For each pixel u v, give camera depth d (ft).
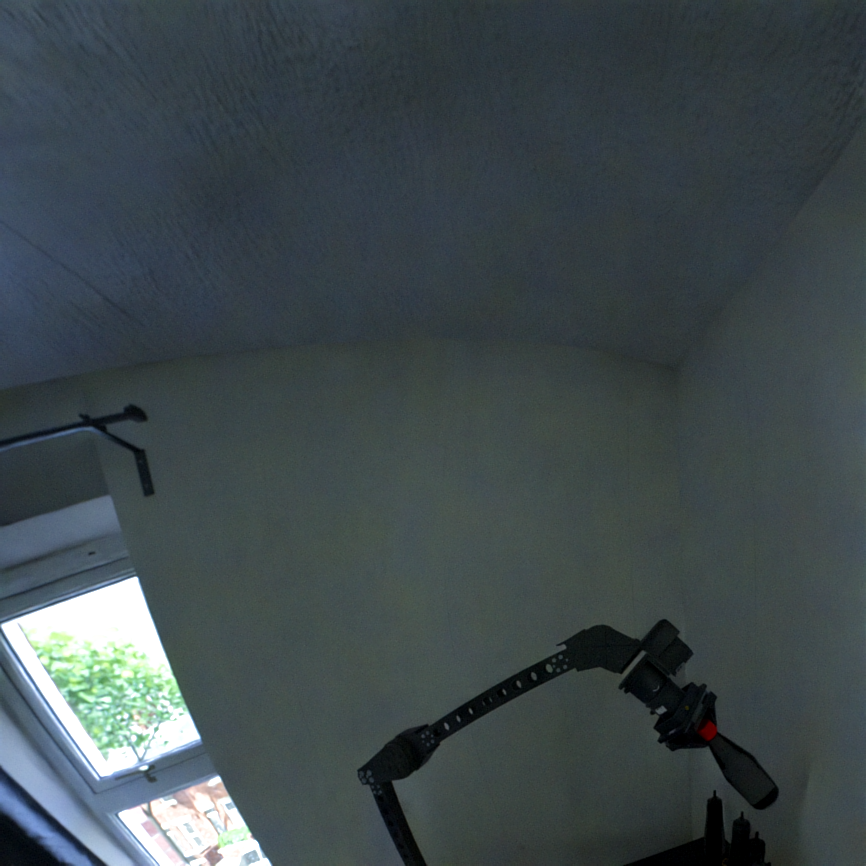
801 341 0.785
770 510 1.741
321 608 1.317
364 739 1.973
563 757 3.162
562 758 3.160
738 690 2.718
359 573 1.428
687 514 2.592
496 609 2.283
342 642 1.563
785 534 1.723
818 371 0.866
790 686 2.148
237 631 0.813
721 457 1.896
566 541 2.330
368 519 1.258
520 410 1.451
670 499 2.579
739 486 1.882
